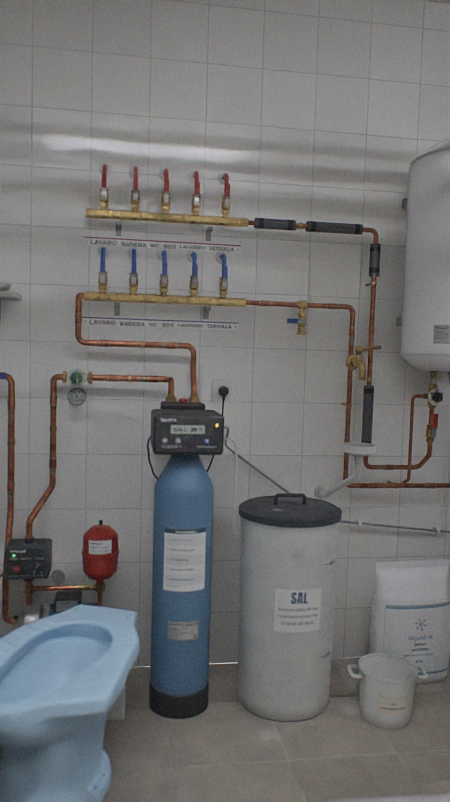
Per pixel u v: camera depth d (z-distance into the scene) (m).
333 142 2.448
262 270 2.445
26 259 2.315
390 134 2.479
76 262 2.341
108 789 1.789
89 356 2.373
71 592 2.281
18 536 2.384
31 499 2.381
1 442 2.350
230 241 2.418
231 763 1.919
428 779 1.872
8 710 1.439
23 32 2.257
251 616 2.170
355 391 2.536
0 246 2.298
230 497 2.492
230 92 2.377
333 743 2.033
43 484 2.383
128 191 2.350
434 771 1.910
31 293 2.326
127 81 2.321
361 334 2.521
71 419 2.381
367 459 2.476
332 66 2.426
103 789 1.761
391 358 2.547
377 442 2.564
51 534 2.401
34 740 1.486
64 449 2.385
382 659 2.275
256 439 2.490
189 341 2.424
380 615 2.389
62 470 2.390
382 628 2.385
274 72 2.396
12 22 2.249
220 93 2.372
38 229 2.313
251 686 2.183
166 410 2.186
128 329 2.387
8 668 1.726
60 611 2.212
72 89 2.295
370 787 1.830
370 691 2.131
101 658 1.698
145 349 2.402
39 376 2.352
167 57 2.335
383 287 2.520
